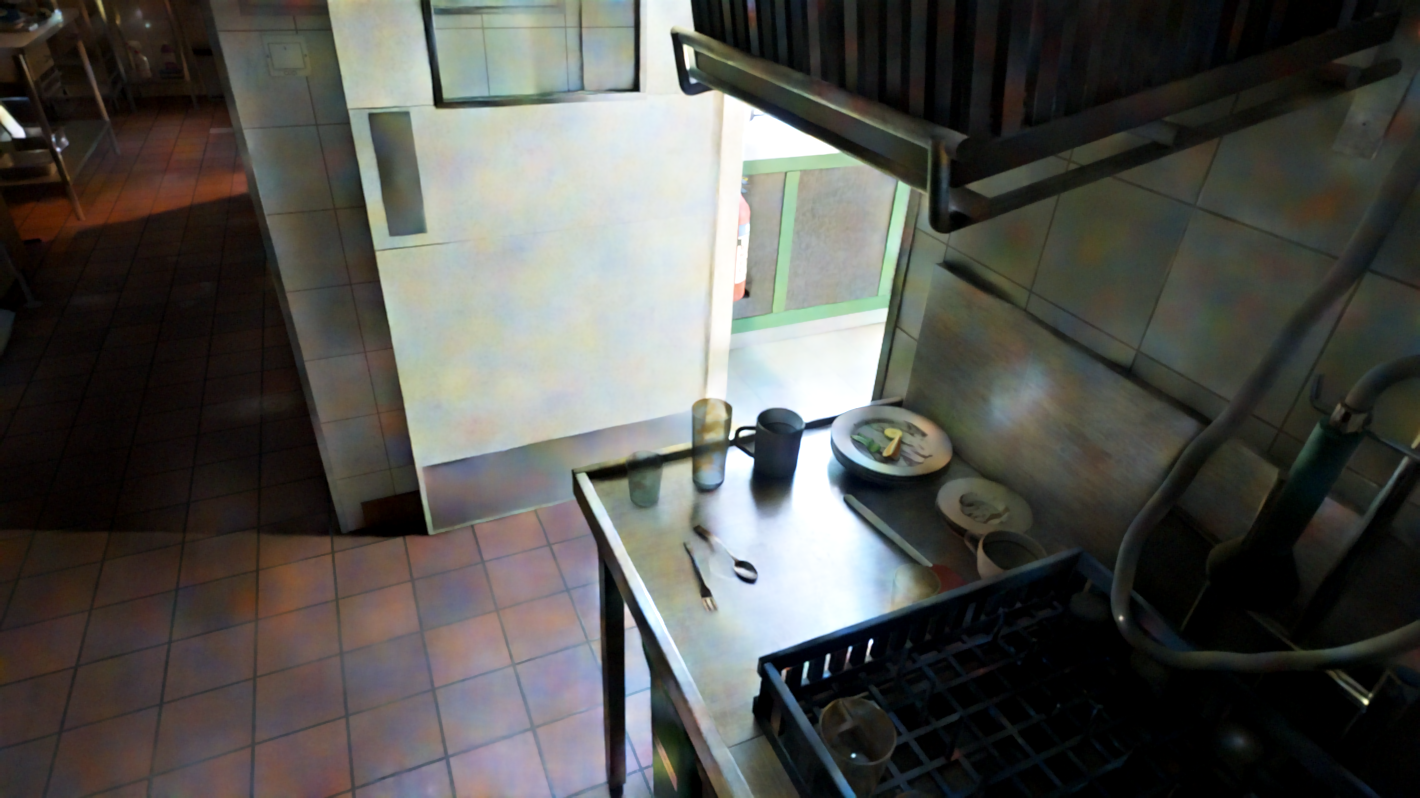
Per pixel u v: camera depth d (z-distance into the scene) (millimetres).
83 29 6431
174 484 2569
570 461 2495
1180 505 1028
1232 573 737
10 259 3419
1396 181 487
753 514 1251
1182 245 982
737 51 831
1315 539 882
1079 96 613
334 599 2194
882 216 3433
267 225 1889
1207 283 962
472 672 2013
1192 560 1027
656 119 2044
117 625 2084
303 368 2101
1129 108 640
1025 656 960
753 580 1130
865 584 1134
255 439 2793
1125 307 1072
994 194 1248
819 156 3138
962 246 1336
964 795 856
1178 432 1011
